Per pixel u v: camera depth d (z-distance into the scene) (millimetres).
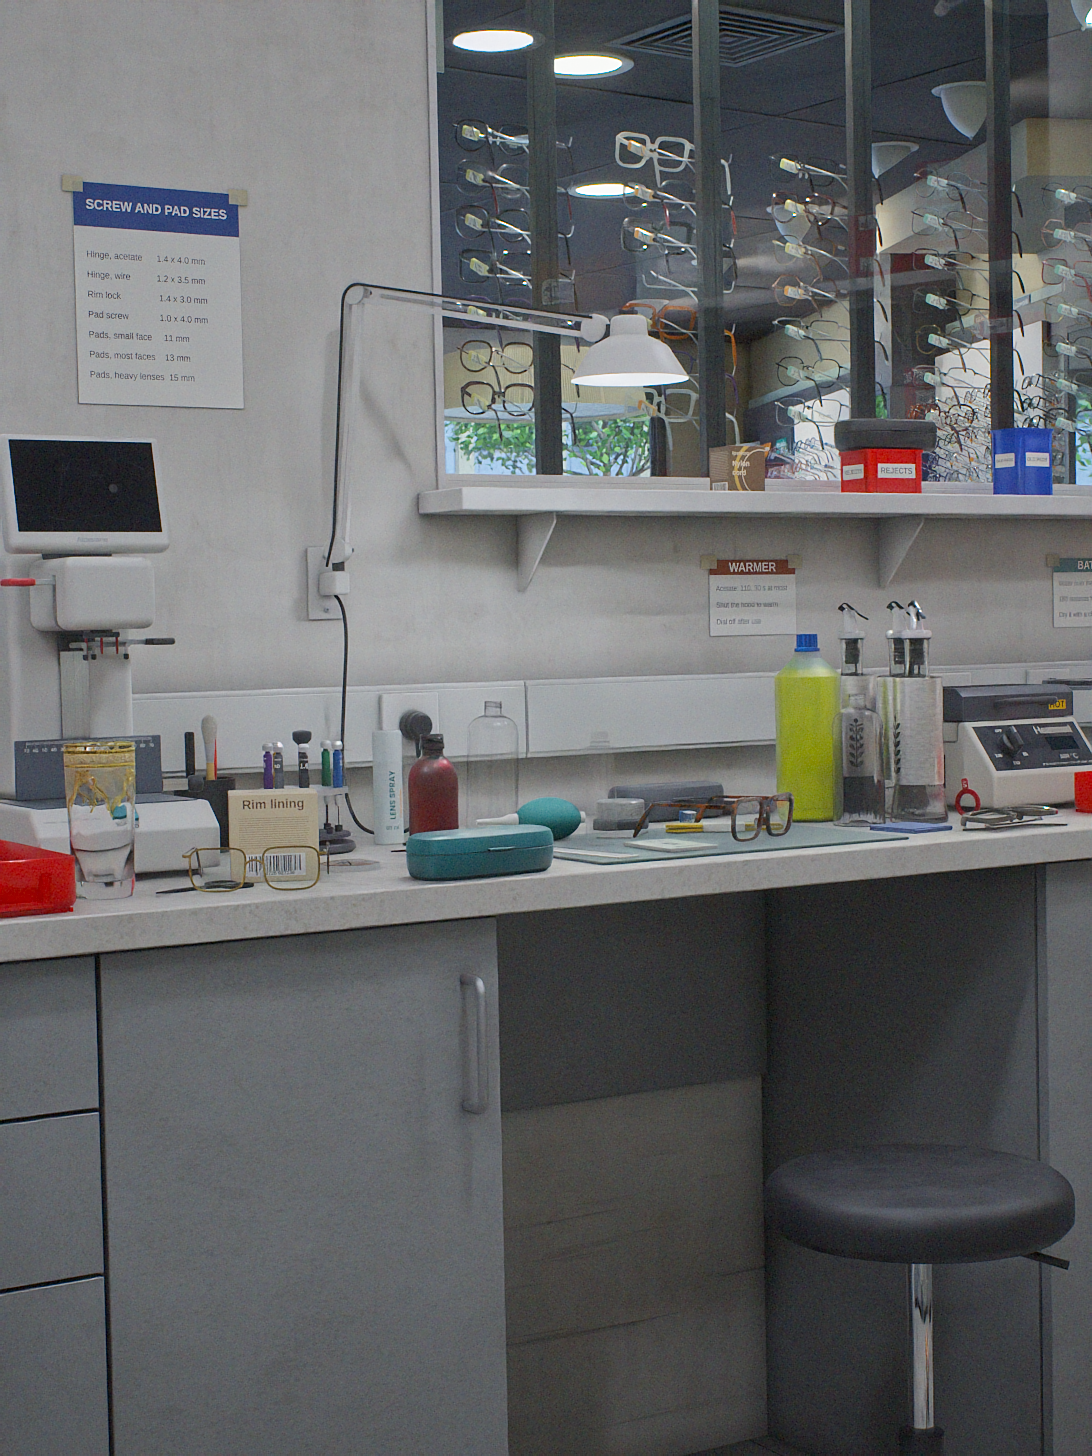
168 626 2783
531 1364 3073
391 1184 2304
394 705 2885
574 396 5998
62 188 2701
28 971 2106
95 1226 2145
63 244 2705
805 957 3157
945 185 3742
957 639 3425
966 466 7995
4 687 2503
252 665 2841
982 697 3031
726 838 2685
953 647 3422
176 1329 2189
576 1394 3110
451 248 8166
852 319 3576
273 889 2290
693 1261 3205
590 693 3046
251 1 2820
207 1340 2205
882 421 3381
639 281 9047
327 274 2881
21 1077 2105
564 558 3070
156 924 2147
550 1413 3090
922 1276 2465
